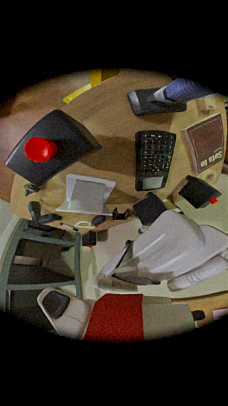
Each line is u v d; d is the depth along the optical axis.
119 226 0.497
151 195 0.238
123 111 0.072
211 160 0.151
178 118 0.076
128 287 0.067
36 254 0.344
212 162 0.157
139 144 0.120
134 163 0.175
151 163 0.158
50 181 0.179
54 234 1.109
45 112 0.246
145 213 0.222
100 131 0.104
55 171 0.060
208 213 0.251
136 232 0.410
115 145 0.133
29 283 0.202
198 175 0.219
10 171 0.605
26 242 0.345
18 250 0.278
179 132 0.104
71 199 0.169
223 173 0.257
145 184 0.217
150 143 0.117
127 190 0.251
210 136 0.090
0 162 0.459
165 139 0.109
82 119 0.078
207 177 0.228
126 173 0.198
